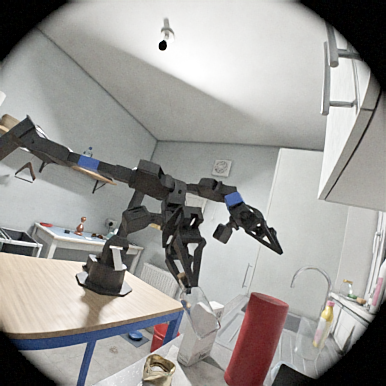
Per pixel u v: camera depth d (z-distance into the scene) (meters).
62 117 1.774
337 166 0.351
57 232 1.650
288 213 1.471
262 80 1.378
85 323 0.428
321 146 1.877
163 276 2.220
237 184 2.246
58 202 1.900
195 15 1.049
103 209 2.398
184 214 0.313
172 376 0.355
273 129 1.900
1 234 1.270
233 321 0.854
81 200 2.121
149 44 1.357
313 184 1.447
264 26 0.987
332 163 0.383
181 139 2.754
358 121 0.229
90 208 2.238
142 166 0.395
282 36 1.006
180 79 1.638
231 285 1.954
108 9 1.121
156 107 2.169
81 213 2.148
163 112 2.227
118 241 0.724
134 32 1.279
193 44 1.261
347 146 0.286
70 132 1.874
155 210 2.652
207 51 1.285
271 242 0.425
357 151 0.284
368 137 0.245
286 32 0.972
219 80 1.518
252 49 1.162
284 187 1.540
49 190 1.802
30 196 1.658
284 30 0.965
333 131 0.427
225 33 1.112
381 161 0.279
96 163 0.392
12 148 0.379
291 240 1.407
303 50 1.038
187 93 1.790
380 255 1.022
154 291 0.824
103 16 1.185
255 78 1.383
